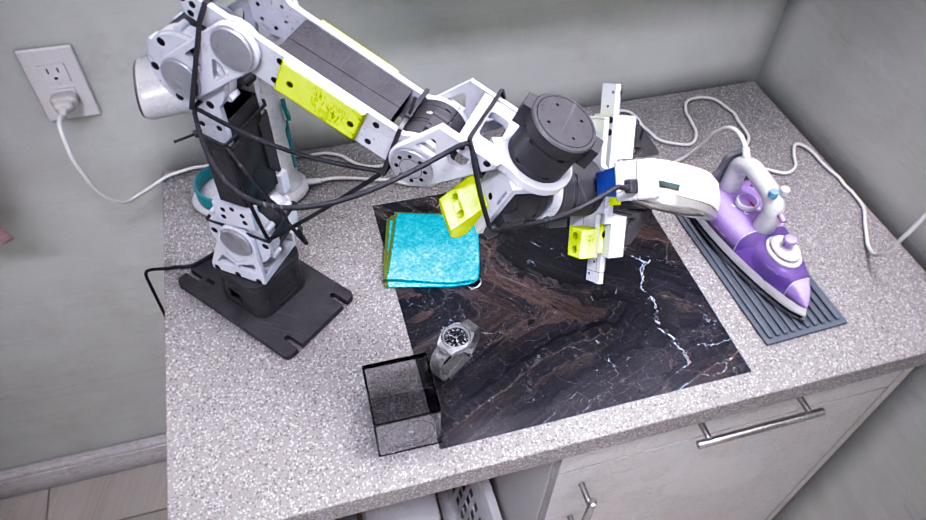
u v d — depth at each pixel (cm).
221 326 93.9
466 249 103.2
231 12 67.9
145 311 137.2
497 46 114.6
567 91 125.8
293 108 112.6
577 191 67.9
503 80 120.1
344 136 119.5
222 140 72.5
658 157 119.3
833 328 97.4
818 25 118.6
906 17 101.9
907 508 119.8
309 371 90.0
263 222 82.5
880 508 126.1
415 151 62.4
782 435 116.8
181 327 93.6
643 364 92.3
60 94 98.7
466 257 102.2
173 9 95.7
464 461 82.9
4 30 91.7
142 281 131.2
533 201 65.5
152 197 117.7
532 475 116.5
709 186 75.8
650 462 108.8
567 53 119.6
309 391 88.1
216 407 86.2
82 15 93.0
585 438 85.3
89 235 119.9
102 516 167.4
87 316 133.9
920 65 101.1
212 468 81.2
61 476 168.7
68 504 168.9
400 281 99.3
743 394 90.1
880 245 107.9
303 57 62.3
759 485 134.9
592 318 96.9
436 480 81.6
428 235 104.7
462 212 66.8
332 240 104.5
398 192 111.6
